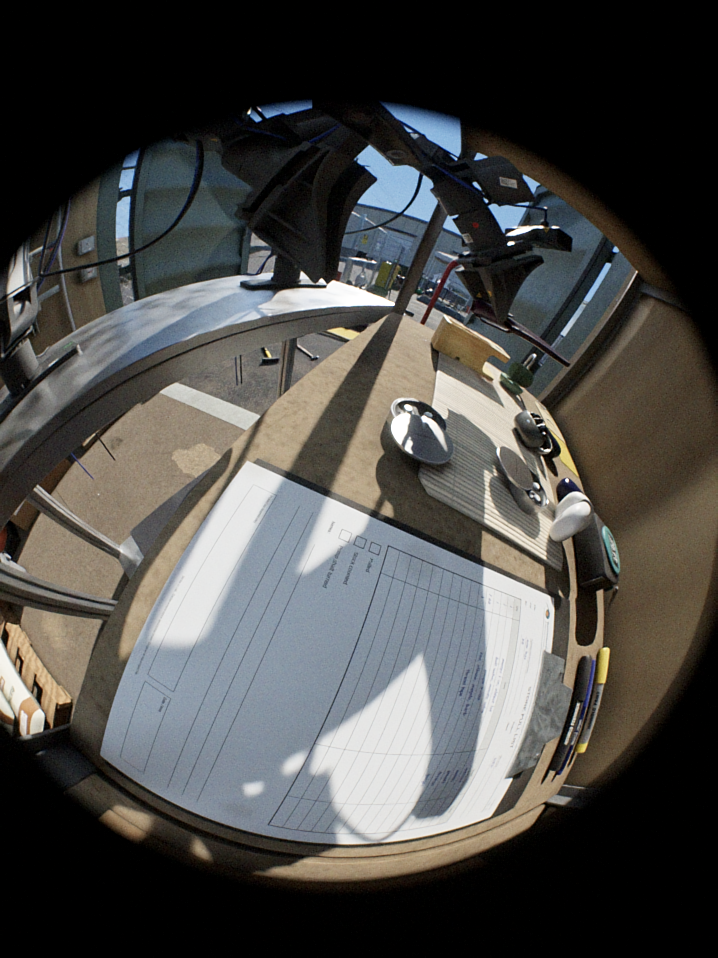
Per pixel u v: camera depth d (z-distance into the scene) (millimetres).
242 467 135
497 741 74
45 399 111
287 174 51
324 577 115
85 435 156
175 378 221
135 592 88
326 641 99
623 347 164
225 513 119
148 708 57
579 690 89
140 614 84
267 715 74
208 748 56
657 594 77
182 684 71
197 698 70
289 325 302
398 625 110
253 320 245
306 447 159
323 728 75
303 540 122
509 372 358
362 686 90
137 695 59
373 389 216
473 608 122
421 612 116
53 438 119
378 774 62
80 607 242
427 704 88
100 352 161
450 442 166
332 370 218
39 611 438
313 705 81
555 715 74
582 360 292
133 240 457
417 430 166
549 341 493
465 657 105
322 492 140
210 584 99
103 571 700
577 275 244
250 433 154
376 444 176
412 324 408
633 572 132
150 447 1059
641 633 78
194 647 82
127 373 161
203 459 1106
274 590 106
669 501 90
